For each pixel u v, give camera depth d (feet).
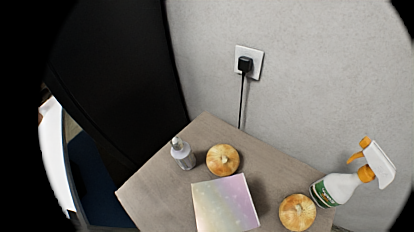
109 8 0.706
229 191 0.688
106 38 0.837
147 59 1.359
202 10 1.014
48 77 0.482
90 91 0.904
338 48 0.645
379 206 1.027
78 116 0.856
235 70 1.236
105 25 0.764
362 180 0.508
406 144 0.563
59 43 0.470
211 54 1.311
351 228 1.794
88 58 0.768
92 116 1.002
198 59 1.467
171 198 0.887
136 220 0.706
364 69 0.602
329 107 0.923
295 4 0.631
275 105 1.254
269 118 1.406
